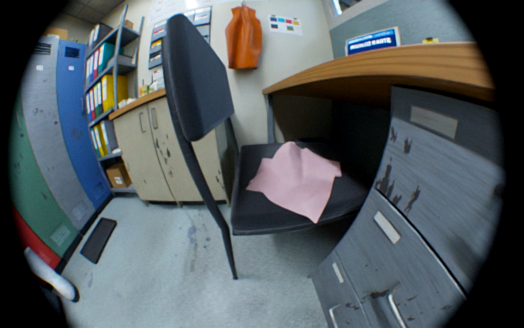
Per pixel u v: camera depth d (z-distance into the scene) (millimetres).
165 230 618
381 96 183
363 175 308
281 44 733
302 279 383
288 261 486
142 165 615
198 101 150
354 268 144
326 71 184
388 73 65
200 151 641
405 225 69
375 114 543
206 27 571
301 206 230
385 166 119
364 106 623
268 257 519
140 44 462
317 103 992
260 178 307
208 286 355
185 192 738
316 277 285
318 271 282
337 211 228
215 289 347
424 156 52
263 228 227
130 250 386
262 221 222
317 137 1133
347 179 302
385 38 158
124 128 487
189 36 104
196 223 713
